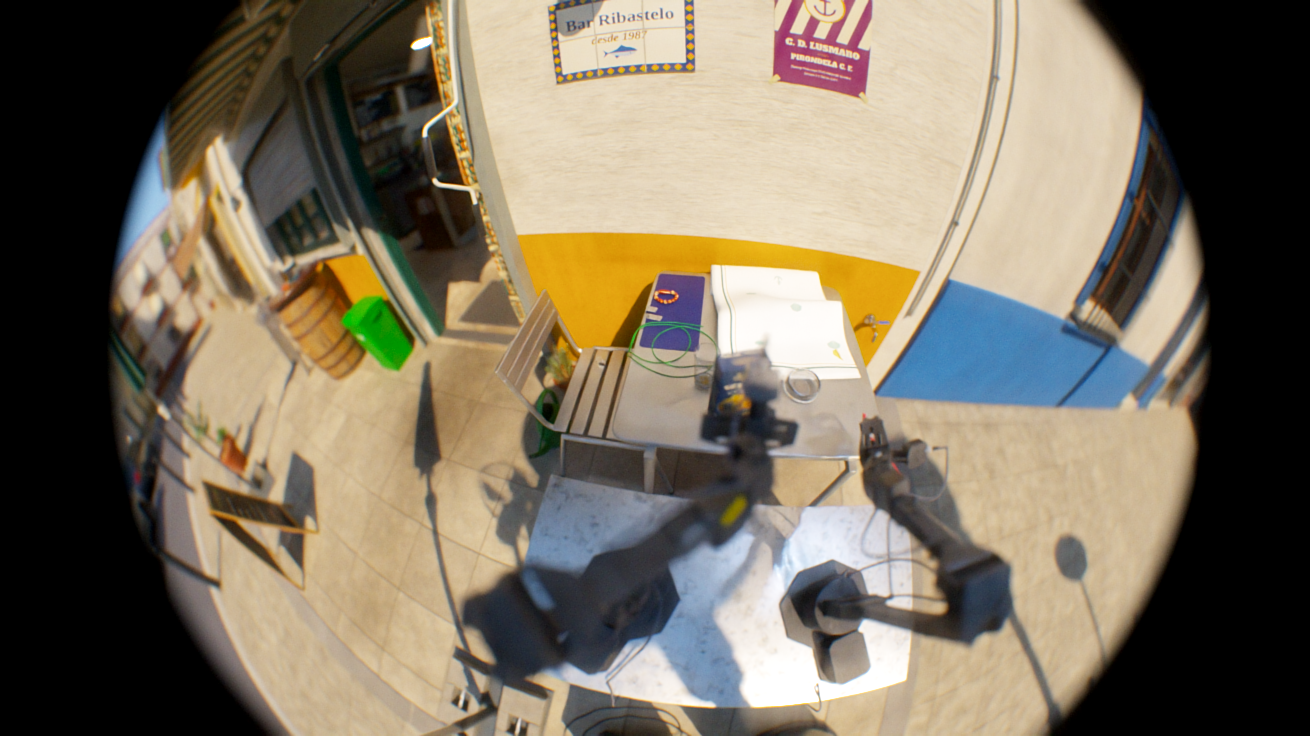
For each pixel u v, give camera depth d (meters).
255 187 0.880
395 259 1.534
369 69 1.961
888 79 0.539
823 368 0.818
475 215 0.868
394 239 1.498
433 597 0.905
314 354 1.487
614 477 1.373
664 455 1.443
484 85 0.744
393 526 1.112
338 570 0.844
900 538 0.527
